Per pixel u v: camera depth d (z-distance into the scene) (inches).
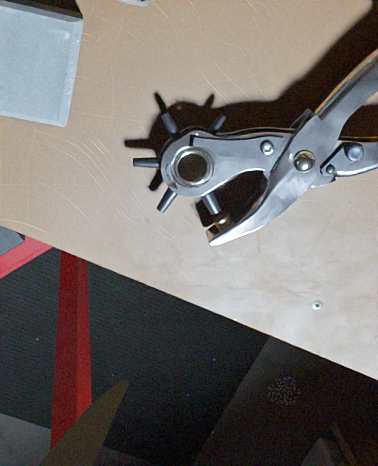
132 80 14.57
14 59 13.15
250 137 14.63
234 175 15.63
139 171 15.28
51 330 55.74
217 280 16.49
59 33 13.10
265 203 15.06
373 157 15.07
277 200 15.07
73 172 15.08
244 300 16.78
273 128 15.08
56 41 13.14
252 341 58.81
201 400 60.12
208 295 16.59
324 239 16.51
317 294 17.01
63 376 30.62
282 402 61.35
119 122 14.84
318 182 15.12
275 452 63.26
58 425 27.77
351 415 63.02
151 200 15.55
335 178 15.13
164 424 60.42
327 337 17.48
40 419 58.49
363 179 16.11
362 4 14.72
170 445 61.26
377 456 60.87
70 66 13.36
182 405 60.01
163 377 58.73
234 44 14.62
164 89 14.73
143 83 14.63
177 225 15.85
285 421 62.24
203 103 14.96
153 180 15.40
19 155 14.79
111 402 6.38
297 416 62.24
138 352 57.56
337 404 62.39
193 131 14.46
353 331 17.53
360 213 16.41
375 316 17.46
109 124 14.83
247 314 16.93
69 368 30.91
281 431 62.55
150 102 14.79
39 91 13.41
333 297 17.10
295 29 14.69
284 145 14.77
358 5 14.71
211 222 15.95
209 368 59.12
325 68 15.07
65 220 15.43
